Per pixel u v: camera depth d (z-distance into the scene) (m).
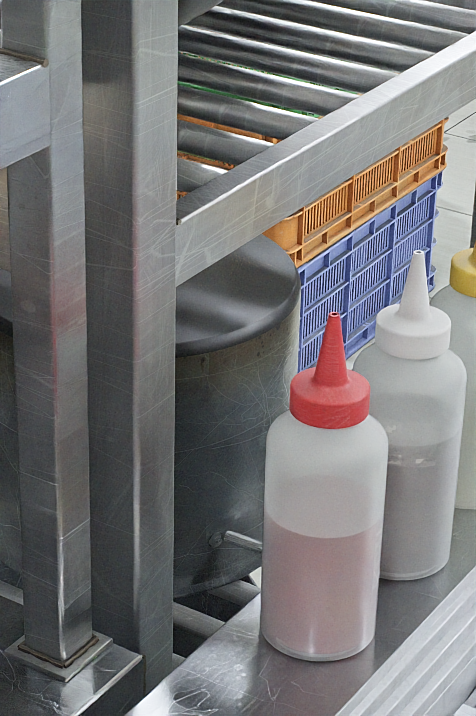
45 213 0.920
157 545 1.087
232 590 1.427
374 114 1.179
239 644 1.080
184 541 1.389
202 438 1.353
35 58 0.882
